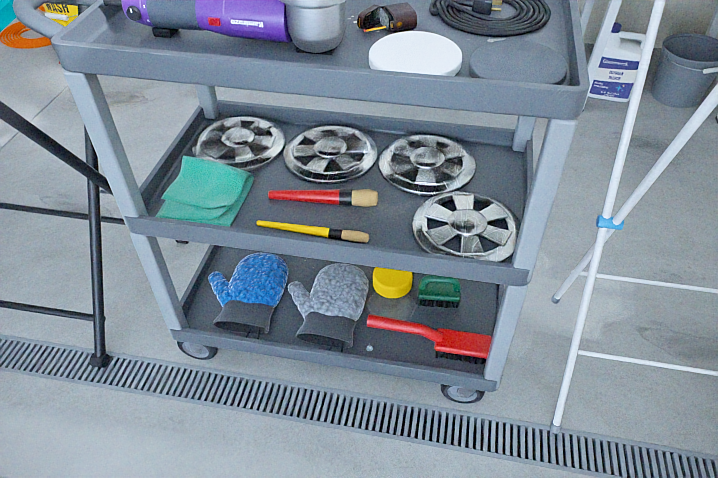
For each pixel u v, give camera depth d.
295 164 1.190
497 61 0.797
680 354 1.444
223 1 0.837
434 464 1.252
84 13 0.891
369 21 0.929
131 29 0.926
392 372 1.243
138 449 1.284
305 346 1.300
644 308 1.546
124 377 1.414
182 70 0.812
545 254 1.688
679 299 1.567
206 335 1.284
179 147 1.230
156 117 2.216
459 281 1.431
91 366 1.437
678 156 2.010
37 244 1.738
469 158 1.199
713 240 1.722
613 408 1.342
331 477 1.235
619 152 1.056
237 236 1.033
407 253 0.984
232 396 1.373
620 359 1.203
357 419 1.328
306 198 1.115
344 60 0.851
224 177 1.141
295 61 0.850
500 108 0.758
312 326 1.295
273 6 0.826
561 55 0.853
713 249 1.696
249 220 1.095
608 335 1.486
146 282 1.627
